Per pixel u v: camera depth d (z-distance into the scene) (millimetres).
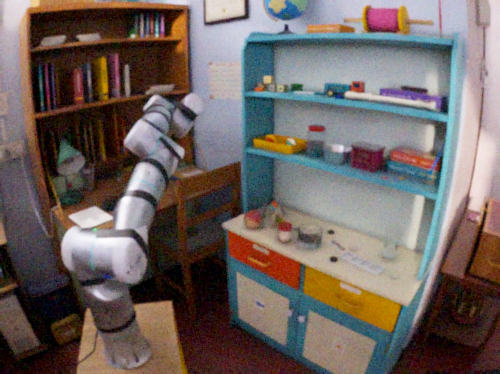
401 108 930
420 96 950
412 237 1206
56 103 1526
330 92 1150
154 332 957
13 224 1563
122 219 745
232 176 1694
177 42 1853
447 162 863
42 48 1232
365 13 951
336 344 1204
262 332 1535
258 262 1354
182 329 1694
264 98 1470
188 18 1802
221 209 1715
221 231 1876
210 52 1753
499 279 1123
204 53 1789
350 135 1295
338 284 1126
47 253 1768
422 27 961
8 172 1488
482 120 2458
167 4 1628
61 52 1527
